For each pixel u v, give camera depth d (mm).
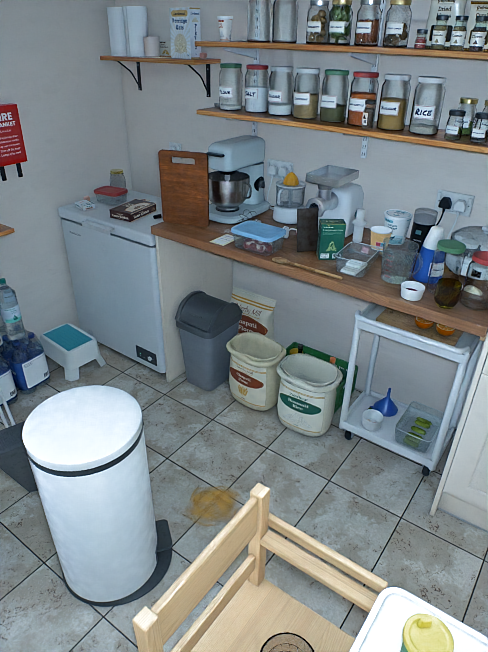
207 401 2618
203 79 2496
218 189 2244
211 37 2370
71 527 1464
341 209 2085
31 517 1975
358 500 2077
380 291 1739
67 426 1430
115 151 2948
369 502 2068
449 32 1703
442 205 2026
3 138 2326
